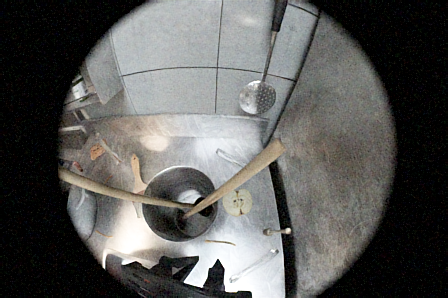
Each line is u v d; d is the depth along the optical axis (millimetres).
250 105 309
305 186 227
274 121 418
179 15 153
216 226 265
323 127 183
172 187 226
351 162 123
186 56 239
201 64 260
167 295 54
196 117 369
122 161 337
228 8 150
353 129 119
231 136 443
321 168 186
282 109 374
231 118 376
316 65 176
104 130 374
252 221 280
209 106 367
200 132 423
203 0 131
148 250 200
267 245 241
